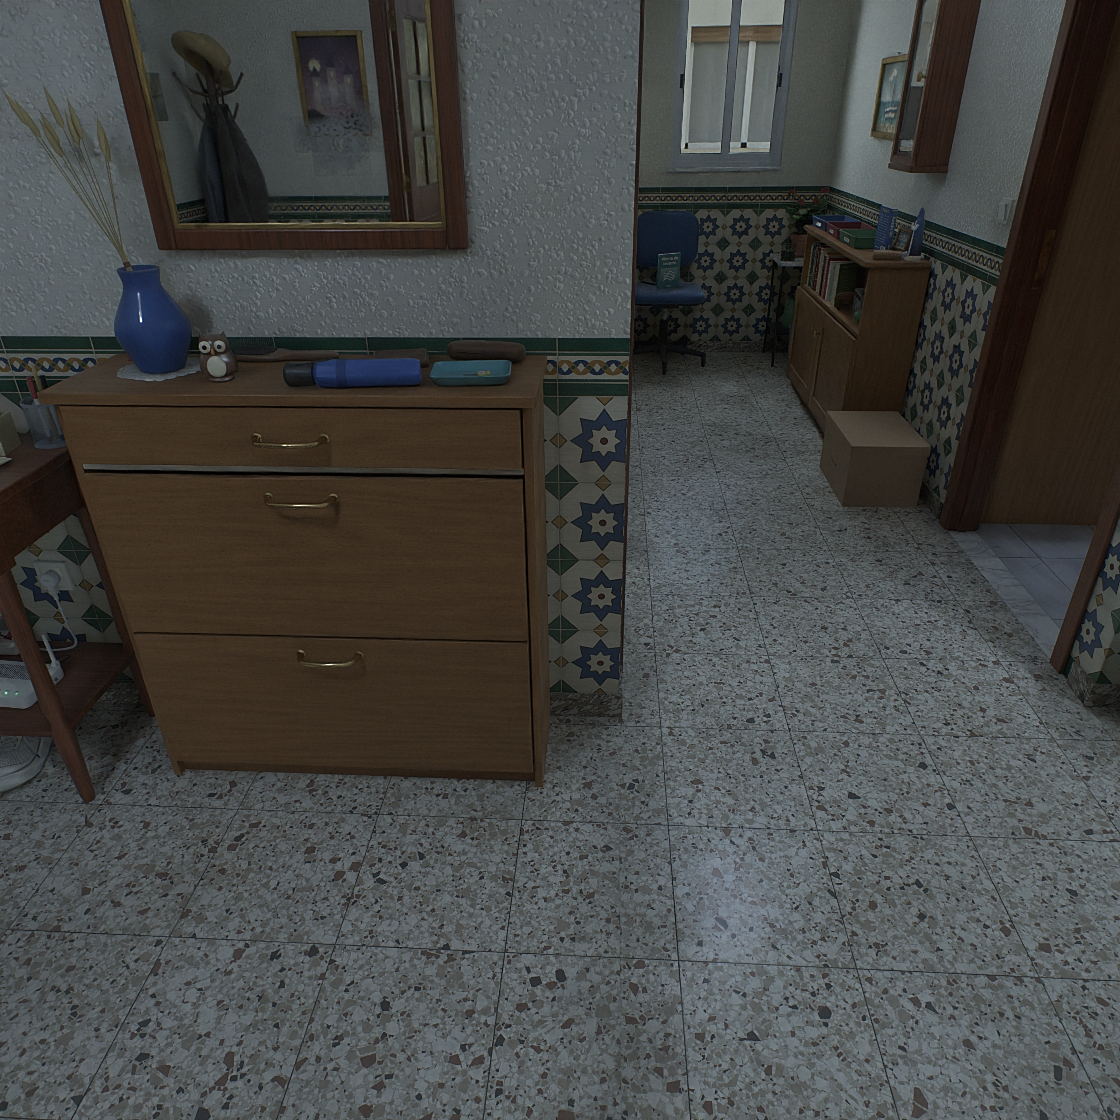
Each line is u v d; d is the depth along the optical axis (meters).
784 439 3.904
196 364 1.628
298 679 1.774
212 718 1.845
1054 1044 1.376
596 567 1.921
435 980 1.490
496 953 1.536
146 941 1.567
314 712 1.818
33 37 1.455
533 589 1.644
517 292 1.622
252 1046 1.388
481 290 1.624
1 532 1.572
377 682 1.765
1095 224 2.570
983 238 2.801
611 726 2.099
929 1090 1.314
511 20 1.400
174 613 1.707
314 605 1.676
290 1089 1.326
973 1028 1.401
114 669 1.976
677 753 2.008
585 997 1.458
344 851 1.753
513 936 1.568
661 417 4.204
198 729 1.864
